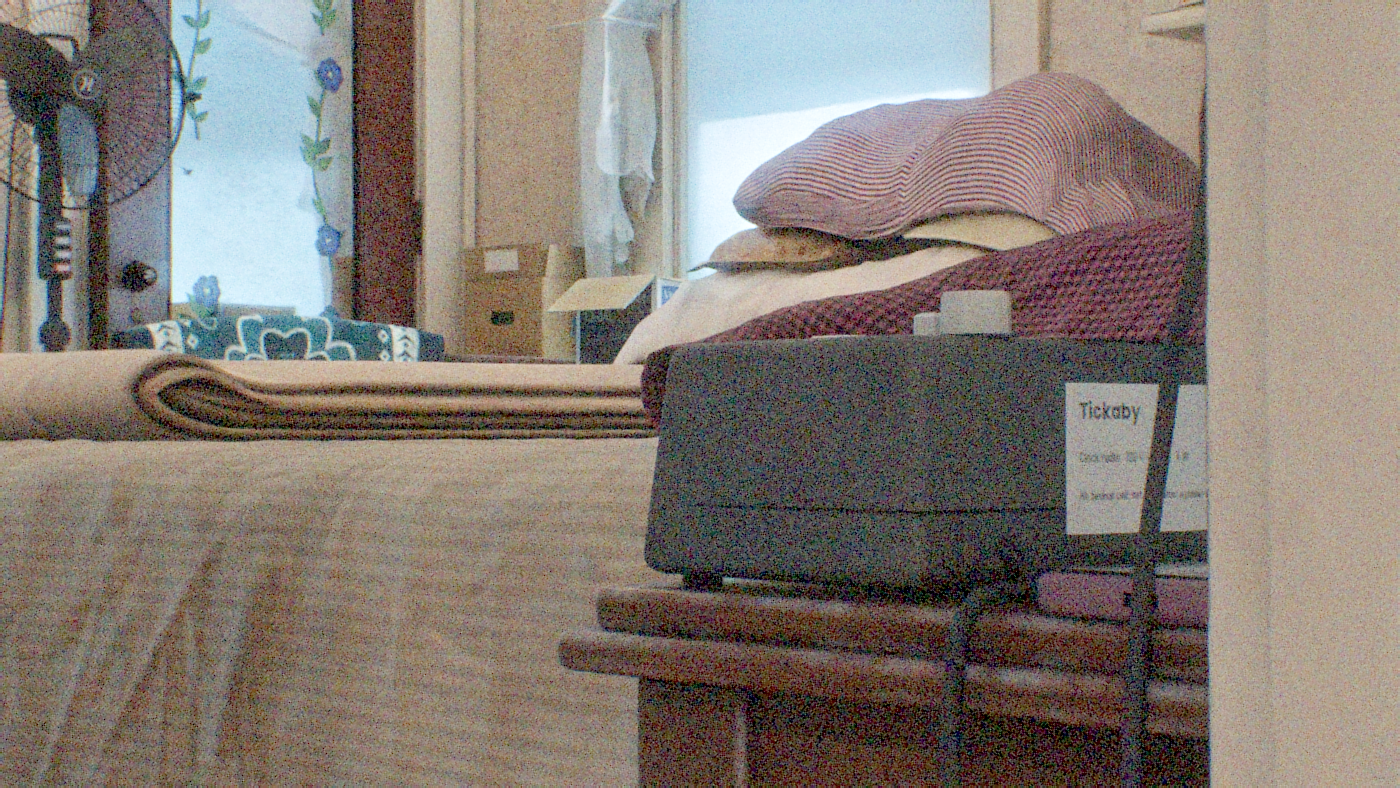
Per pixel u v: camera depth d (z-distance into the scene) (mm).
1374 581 436
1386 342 435
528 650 1328
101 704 1639
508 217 5116
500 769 1339
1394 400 433
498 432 2330
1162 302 1227
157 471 1639
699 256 4788
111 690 1631
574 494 1322
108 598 1633
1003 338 678
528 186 5150
